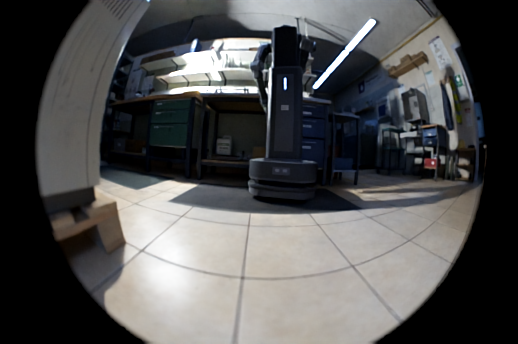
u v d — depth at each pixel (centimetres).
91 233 16.8
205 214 63.3
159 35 229.9
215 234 47.2
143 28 185.9
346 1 135.7
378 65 278.3
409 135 160.5
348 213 67.0
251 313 16.0
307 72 187.4
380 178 171.0
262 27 248.1
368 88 340.7
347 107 463.8
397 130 188.9
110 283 8.4
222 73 175.9
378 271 21.4
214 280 24.8
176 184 109.3
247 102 155.5
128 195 63.2
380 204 72.9
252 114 191.6
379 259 26.2
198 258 32.1
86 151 18.6
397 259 22.1
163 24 198.1
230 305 17.7
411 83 179.2
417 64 141.1
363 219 56.9
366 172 246.3
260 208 76.9
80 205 15.1
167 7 153.6
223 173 190.7
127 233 31.4
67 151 11.5
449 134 94.0
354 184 138.8
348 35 224.2
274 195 86.1
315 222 60.2
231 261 33.4
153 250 29.3
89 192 19.1
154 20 176.0
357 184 140.5
